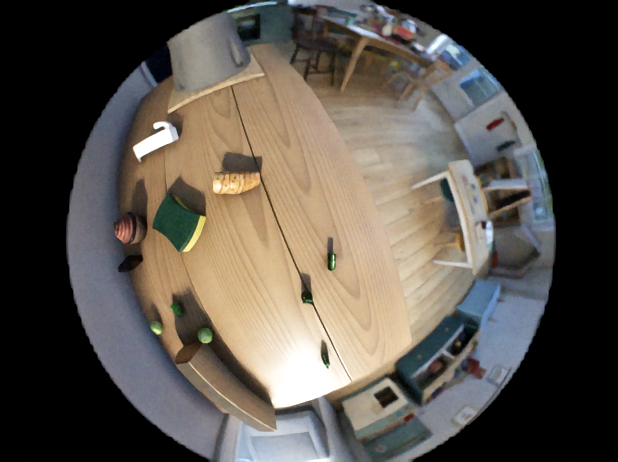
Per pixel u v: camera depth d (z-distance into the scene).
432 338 1.131
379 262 0.246
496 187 0.639
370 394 0.925
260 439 0.219
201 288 0.194
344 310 0.232
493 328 0.786
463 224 0.781
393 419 0.546
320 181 0.233
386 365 1.100
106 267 0.110
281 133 0.225
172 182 0.189
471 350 0.718
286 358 0.212
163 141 0.163
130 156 0.160
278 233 0.219
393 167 1.170
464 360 0.660
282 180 0.223
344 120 1.110
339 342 0.228
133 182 0.167
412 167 1.218
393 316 0.249
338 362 0.227
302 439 0.236
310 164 0.231
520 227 0.824
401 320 0.253
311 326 0.222
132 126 0.152
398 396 0.763
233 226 0.208
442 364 0.813
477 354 0.709
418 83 0.818
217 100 0.204
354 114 1.134
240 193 0.211
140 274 0.169
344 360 0.229
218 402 0.124
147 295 0.170
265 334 0.208
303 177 0.228
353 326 0.234
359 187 0.244
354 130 1.120
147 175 0.176
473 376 0.512
